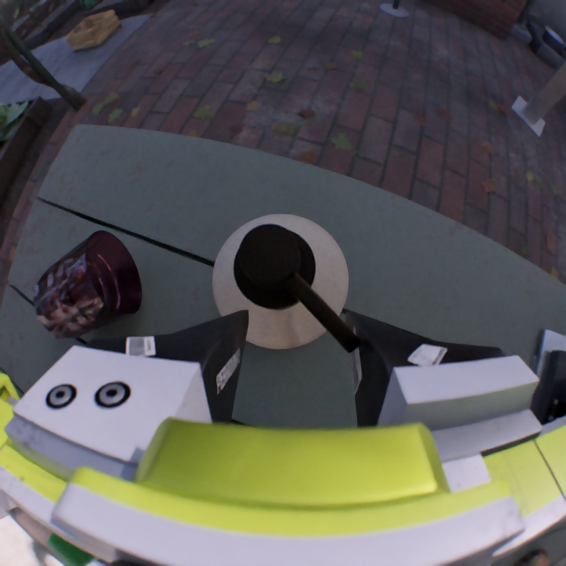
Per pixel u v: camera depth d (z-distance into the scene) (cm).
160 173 28.6
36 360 26.4
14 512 22.3
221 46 123.1
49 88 133.6
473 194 103.3
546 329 22.9
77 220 28.6
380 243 26.3
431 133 108.3
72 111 124.3
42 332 26.8
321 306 8.8
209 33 126.4
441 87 112.7
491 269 25.3
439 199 103.6
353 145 108.6
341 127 110.2
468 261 25.6
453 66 115.5
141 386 5.0
